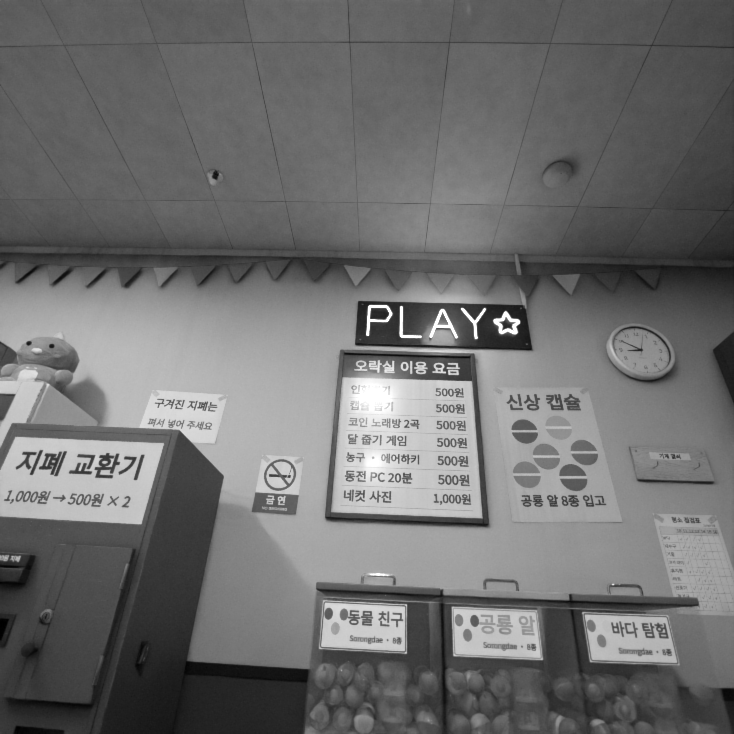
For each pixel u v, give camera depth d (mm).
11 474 1122
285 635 1342
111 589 971
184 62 1436
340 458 1609
